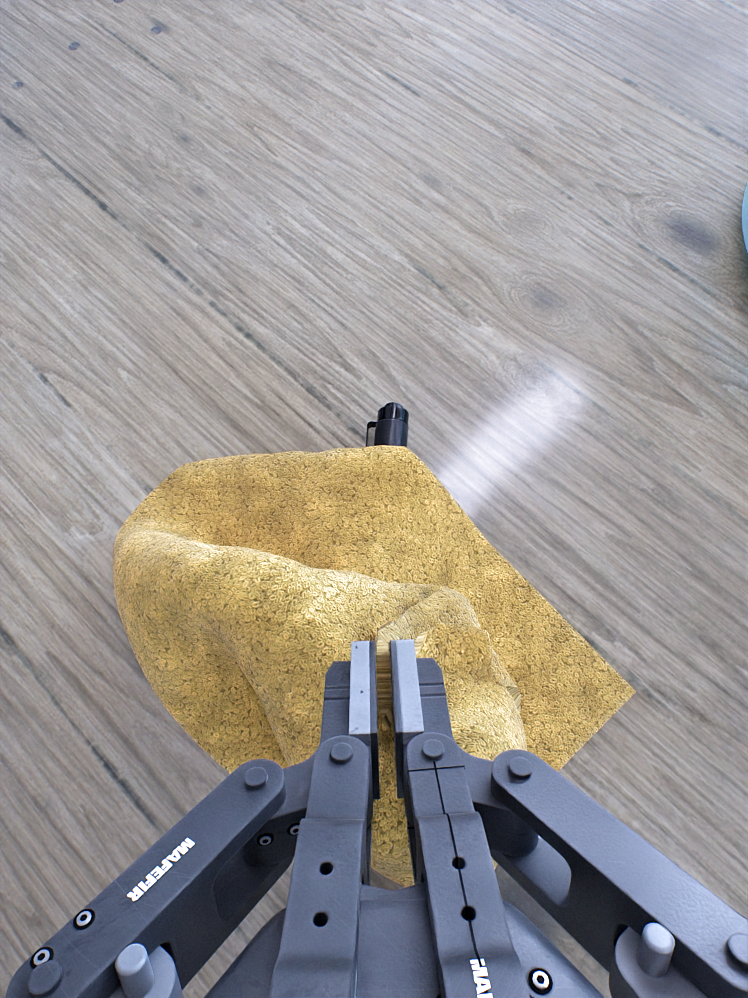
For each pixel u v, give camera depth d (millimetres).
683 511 248
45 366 283
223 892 137
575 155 306
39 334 289
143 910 115
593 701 224
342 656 197
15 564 255
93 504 261
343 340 280
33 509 262
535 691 226
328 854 118
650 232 290
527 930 111
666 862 120
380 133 317
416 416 267
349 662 180
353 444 264
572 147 308
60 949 109
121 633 244
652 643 233
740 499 249
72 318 291
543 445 260
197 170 315
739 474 252
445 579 236
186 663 221
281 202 306
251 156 316
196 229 303
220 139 321
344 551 233
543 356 273
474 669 199
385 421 253
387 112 321
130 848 220
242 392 274
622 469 255
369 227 299
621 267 285
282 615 197
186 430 270
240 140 320
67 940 110
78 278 298
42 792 227
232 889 138
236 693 225
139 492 262
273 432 268
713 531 245
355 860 117
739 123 308
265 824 136
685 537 245
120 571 231
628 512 249
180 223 305
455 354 275
